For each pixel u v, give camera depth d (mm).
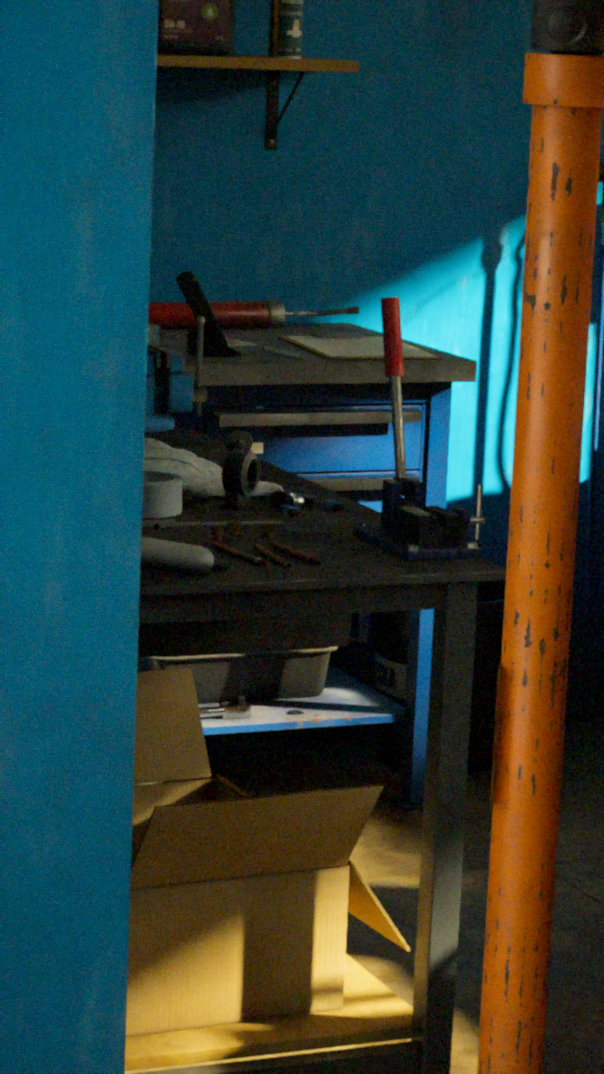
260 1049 3410
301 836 3409
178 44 5265
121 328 2693
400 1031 3483
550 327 1656
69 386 2684
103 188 2659
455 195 5756
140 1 2638
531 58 1635
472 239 5791
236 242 5587
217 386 5027
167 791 3836
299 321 5674
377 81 5639
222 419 5003
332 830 3423
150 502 3566
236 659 5329
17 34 2597
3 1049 2791
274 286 5638
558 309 1653
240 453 3650
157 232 5518
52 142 2631
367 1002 3564
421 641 5284
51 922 2785
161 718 3866
